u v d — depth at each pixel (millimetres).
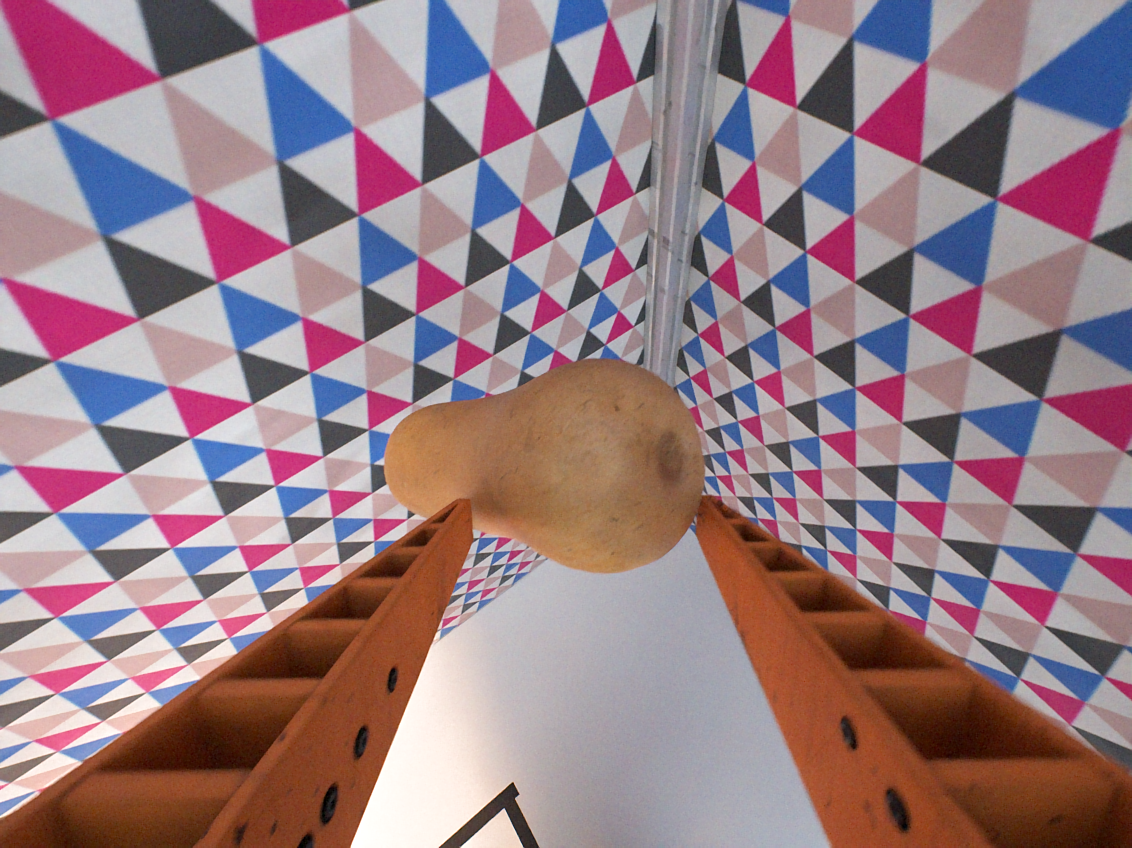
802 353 246
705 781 462
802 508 334
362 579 88
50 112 109
